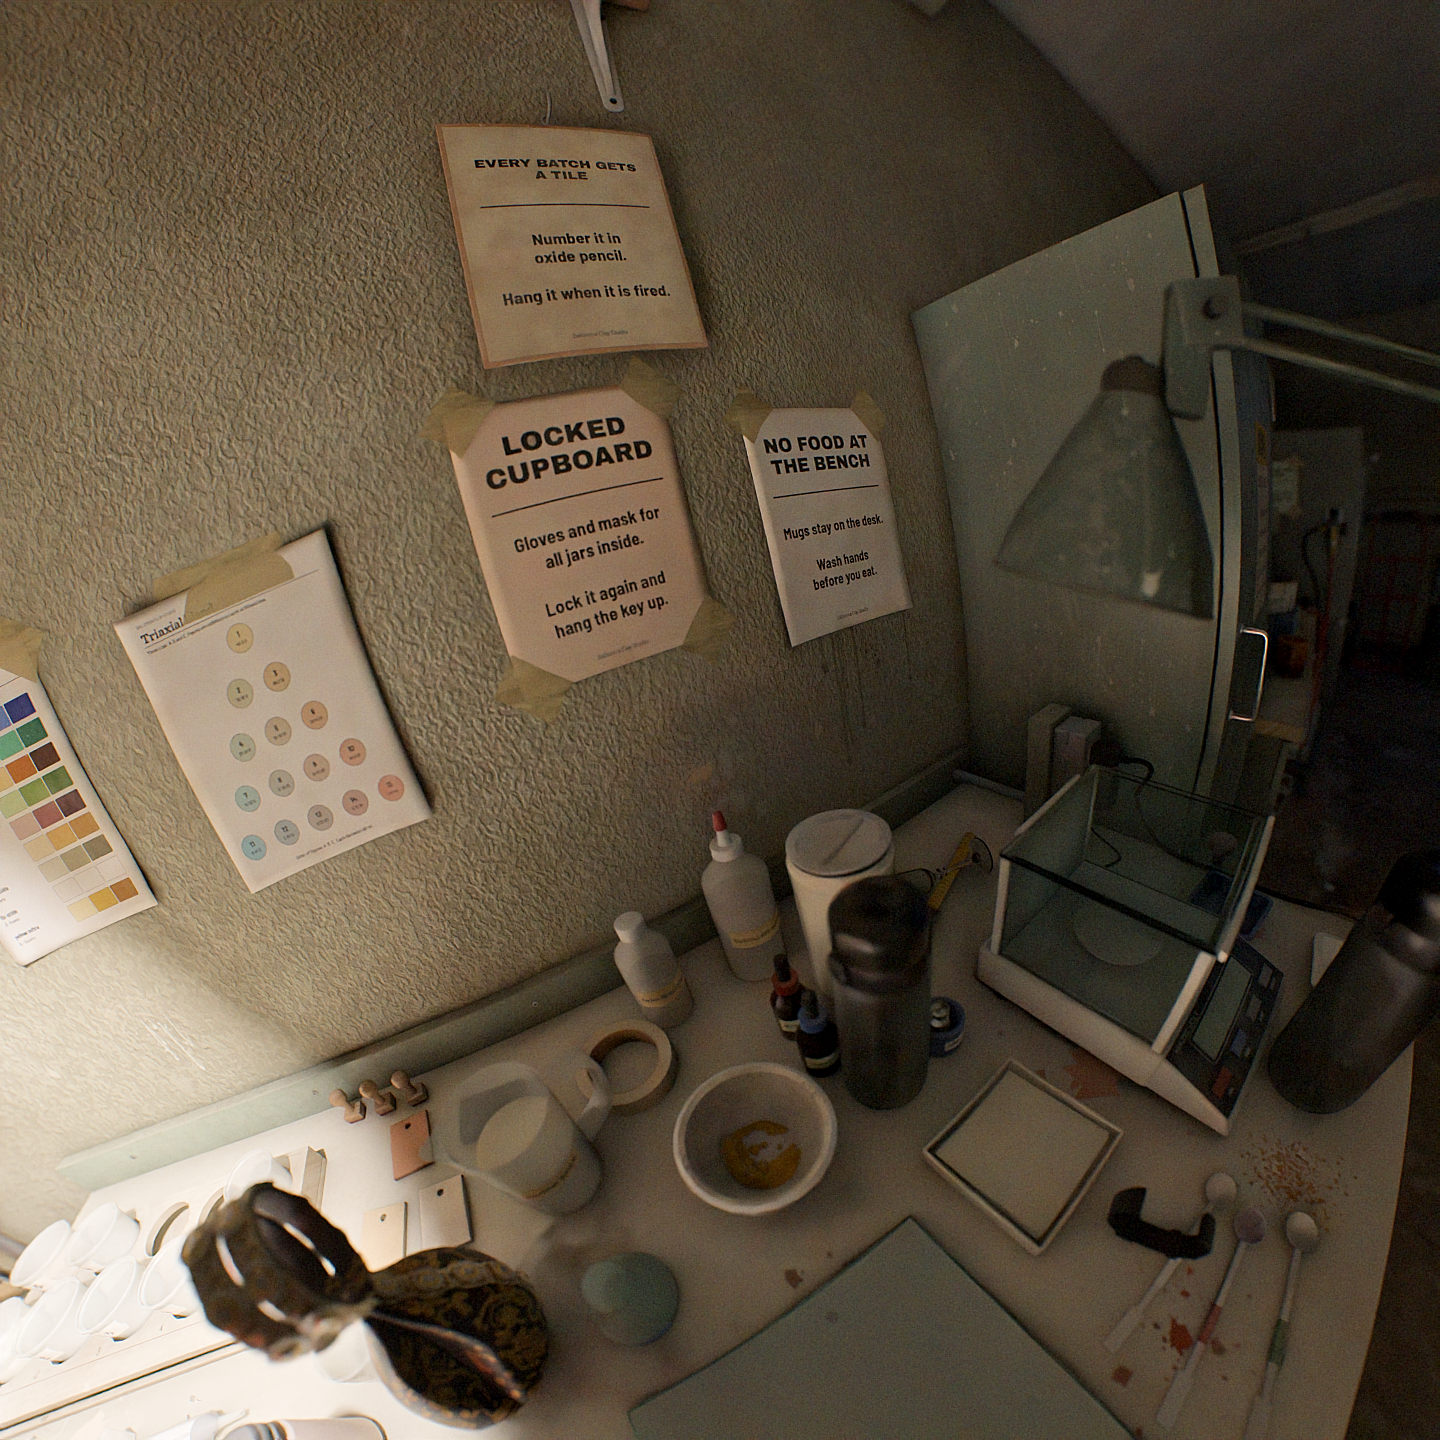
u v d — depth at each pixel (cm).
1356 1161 13.7
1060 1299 16.3
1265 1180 16.2
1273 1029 24.5
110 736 24.6
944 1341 16.1
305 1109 37.3
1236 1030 24.0
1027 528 25.1
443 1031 44.5
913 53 39.4
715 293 41.0
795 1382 15.9
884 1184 27.7
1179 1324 12.2
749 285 42.3
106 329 16.5
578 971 51.1
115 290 15.8
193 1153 30.2
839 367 50.2
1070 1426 10.1
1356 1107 16.1
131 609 23.9
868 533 58.0
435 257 28.2
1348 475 87.1
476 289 29.4
